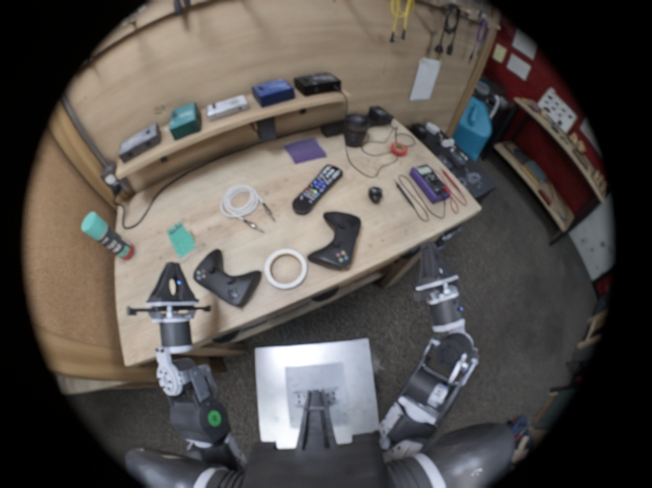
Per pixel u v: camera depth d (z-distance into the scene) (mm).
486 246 1564
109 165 517
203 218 621
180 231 596
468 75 837
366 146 773
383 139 798
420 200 661
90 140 411
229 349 955
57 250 328
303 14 438
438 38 612
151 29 289
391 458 227
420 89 844
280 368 777
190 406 268
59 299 295
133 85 392
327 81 567
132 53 314
